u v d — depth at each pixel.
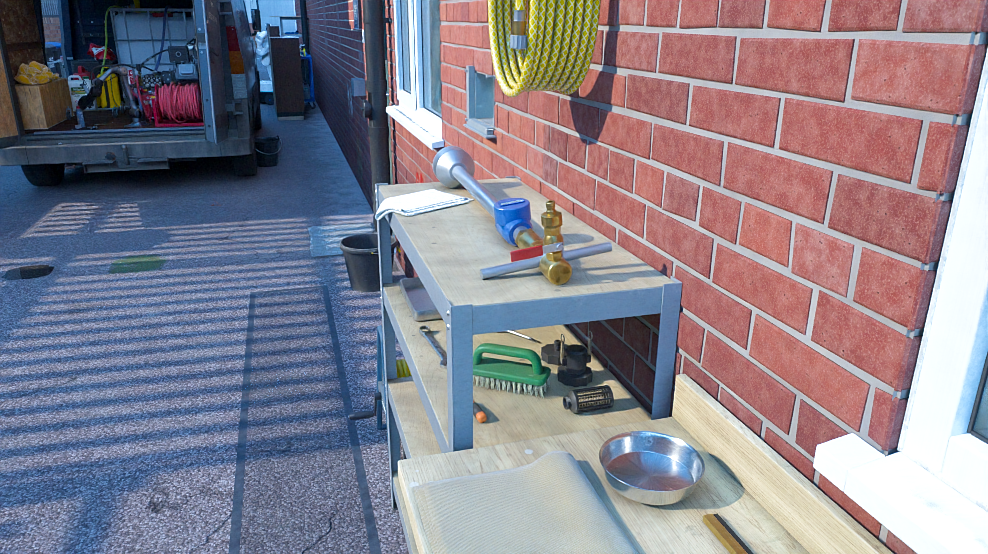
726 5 1.020
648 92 1.258
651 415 1.279
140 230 5.125
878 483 0.769
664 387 1.265
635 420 1.325
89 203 5.861
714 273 1.109
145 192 6.238
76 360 3.180
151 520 2.171
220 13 5.712
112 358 3.200
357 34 5.596
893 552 0.812
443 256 1.341
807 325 0.923
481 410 1.324
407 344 1.630
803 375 0.932
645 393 1.372
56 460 2.462
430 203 1.686
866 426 0.840
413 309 1.753
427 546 0.920
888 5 0.752
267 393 2.909
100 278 4.180
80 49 7.814
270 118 10.875
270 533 2.119
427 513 0.974
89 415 2.742
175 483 2.344
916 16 0.721
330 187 6.458
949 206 0.720
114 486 2.327
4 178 6.751
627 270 1.271
